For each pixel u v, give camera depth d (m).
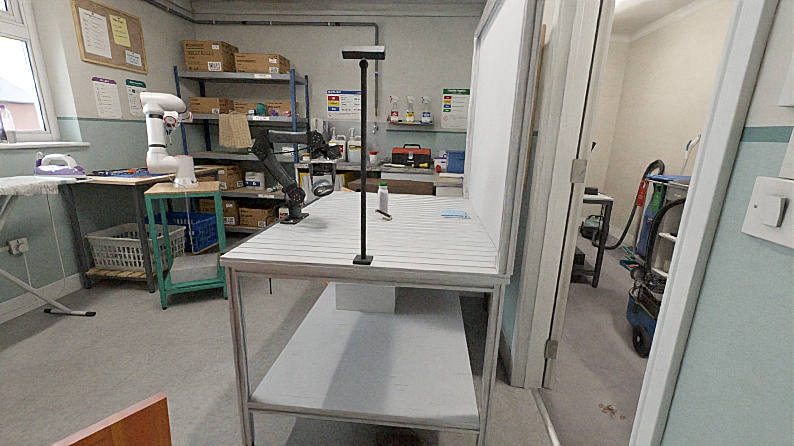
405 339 1.712
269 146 1.583
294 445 1.380
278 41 3.668
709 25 3.114
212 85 3.837
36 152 2.298
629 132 4.265
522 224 1.731
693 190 0.605
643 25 3.929
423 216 1.795
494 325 1.143
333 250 1.245
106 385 1.667
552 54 1.372
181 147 3.600
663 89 3.681
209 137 3.963
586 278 3.106
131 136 3.002
